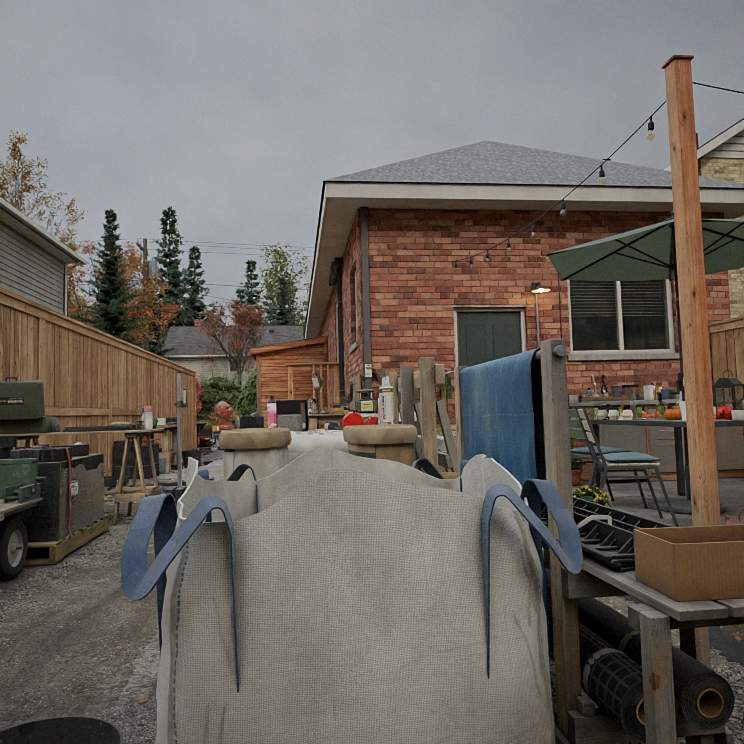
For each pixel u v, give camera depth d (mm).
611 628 1624
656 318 8820
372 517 1065
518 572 1113
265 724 1006
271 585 1039
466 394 2190
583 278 6166
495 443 1894
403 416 3326
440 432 7426
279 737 1008
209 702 1008
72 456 4480
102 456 4809
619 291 7887
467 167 8050
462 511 1097
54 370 6758
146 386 10972
